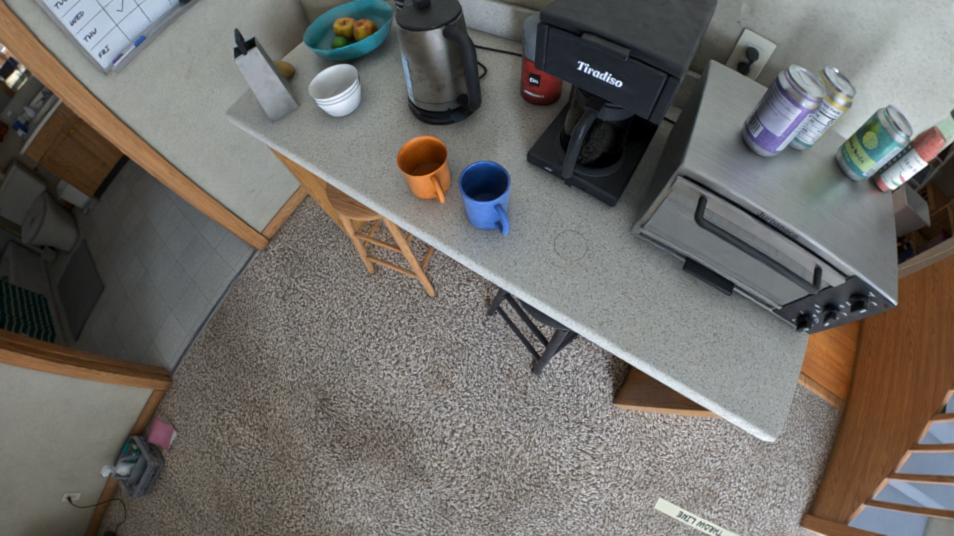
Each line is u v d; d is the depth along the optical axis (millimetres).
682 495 1101
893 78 309
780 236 347
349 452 1275
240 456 1272
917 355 788
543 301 545
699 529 1029
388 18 825
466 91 651
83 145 1692
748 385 459
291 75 812
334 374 1407
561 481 1182
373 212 966
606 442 1225
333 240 1660
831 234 323
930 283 831
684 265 512
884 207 329
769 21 417
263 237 1633
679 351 495
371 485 1219
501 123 693
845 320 366
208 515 1153
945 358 629
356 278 1573
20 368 636
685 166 375
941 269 779
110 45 616
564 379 1338
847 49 346
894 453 692
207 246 1717
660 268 550
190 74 920
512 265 572
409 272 1379
